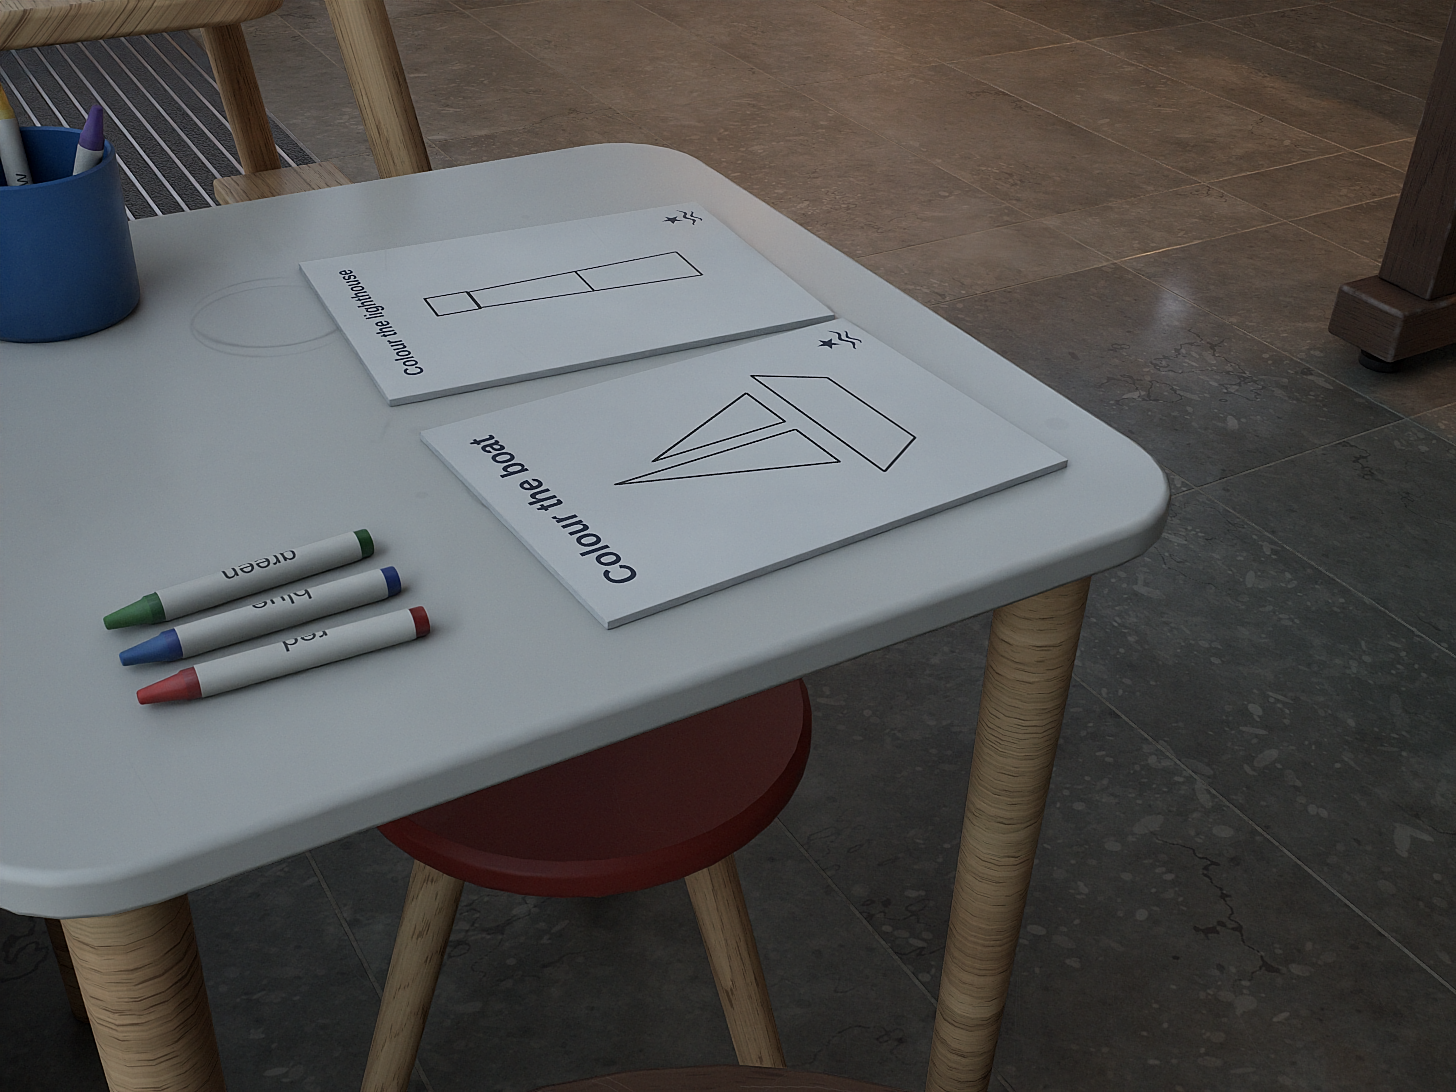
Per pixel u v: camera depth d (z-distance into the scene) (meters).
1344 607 1.402
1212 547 1.475
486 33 2.738
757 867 1.115
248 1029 0.985
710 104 2.468
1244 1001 1.030
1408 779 1.216
